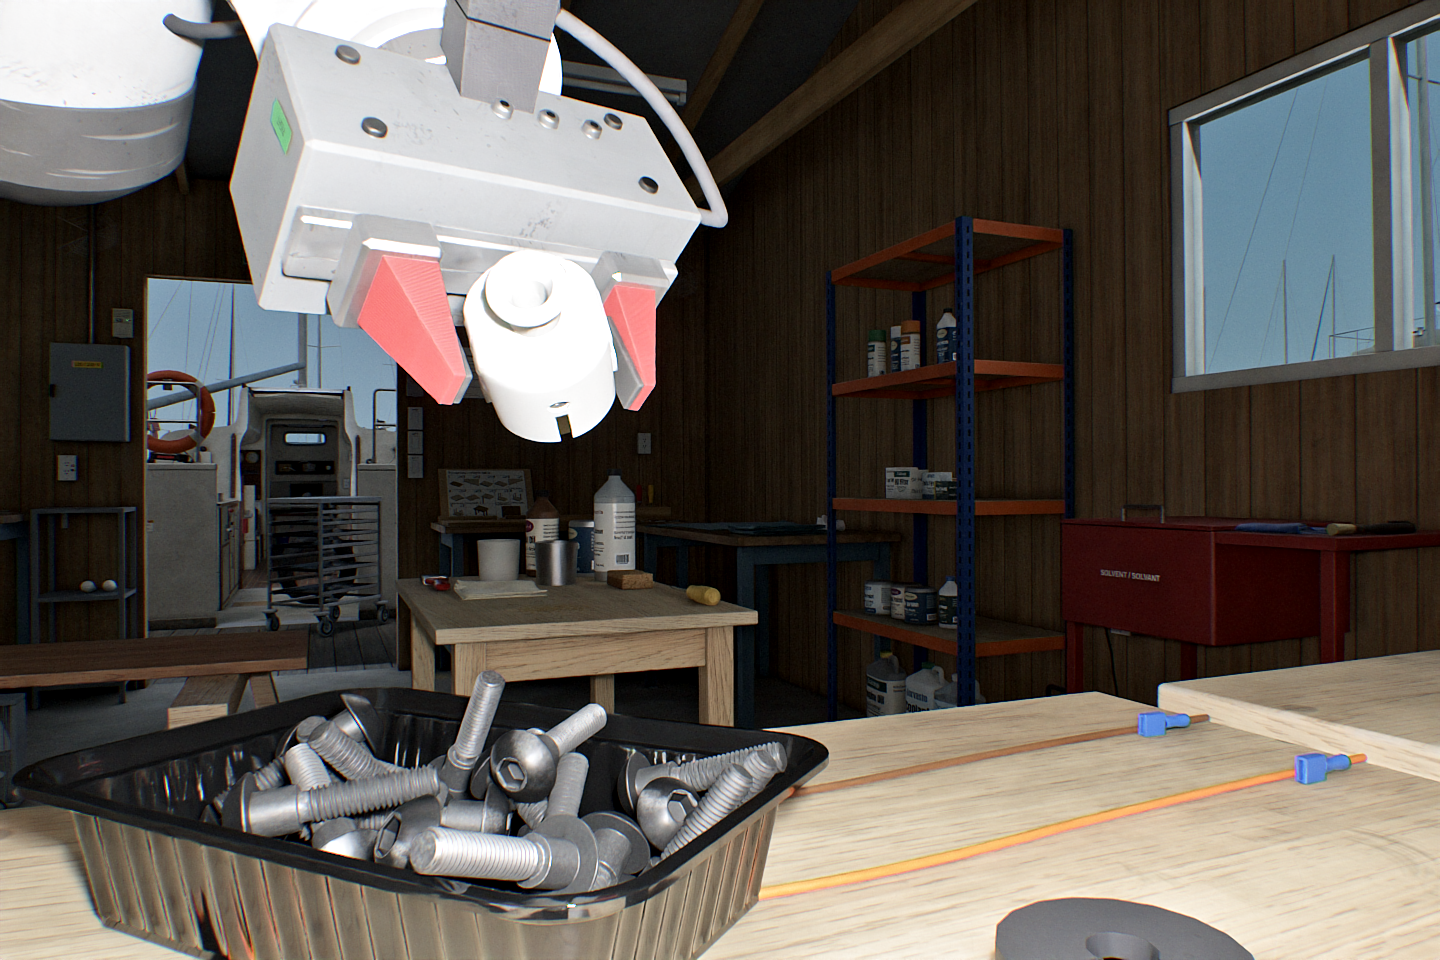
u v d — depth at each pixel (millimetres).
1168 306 2725
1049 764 362
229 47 4116
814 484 4681
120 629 4454
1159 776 346
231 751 270
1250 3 2468
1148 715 399
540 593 1804
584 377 233
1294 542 1848
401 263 233
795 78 4767
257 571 11272
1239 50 2501
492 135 259
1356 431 2223
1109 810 302
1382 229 2177
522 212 260
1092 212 2991
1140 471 2821
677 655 1560
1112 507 2922
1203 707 480
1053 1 3141
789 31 4451
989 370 2945
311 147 220
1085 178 3017
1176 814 306
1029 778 345
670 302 5857
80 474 4676
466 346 5392
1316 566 2144
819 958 215
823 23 4428
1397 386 2135
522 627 1424
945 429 3703
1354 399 2227
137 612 4768
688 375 5900
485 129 259
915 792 331
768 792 209
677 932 199
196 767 259
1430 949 214
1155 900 243
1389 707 446
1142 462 2814
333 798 210
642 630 1496
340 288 240
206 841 186
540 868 186
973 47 3530
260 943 201
